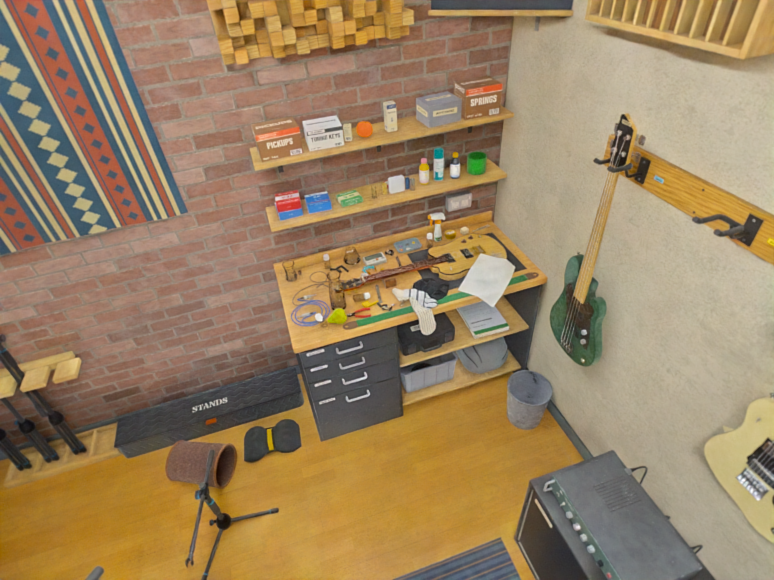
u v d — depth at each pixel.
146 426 2.764
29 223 2.048
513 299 2.755
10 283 2.210
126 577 2.268
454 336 2.606
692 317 1.610
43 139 1.862
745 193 1.322
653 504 1.754
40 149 1.879
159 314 2.561
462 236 2.620
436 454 2.629
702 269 1.522
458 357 2.984
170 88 1.916
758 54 1.136
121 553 2.357
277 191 2.329
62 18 1.642
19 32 1.638
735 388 1.516
